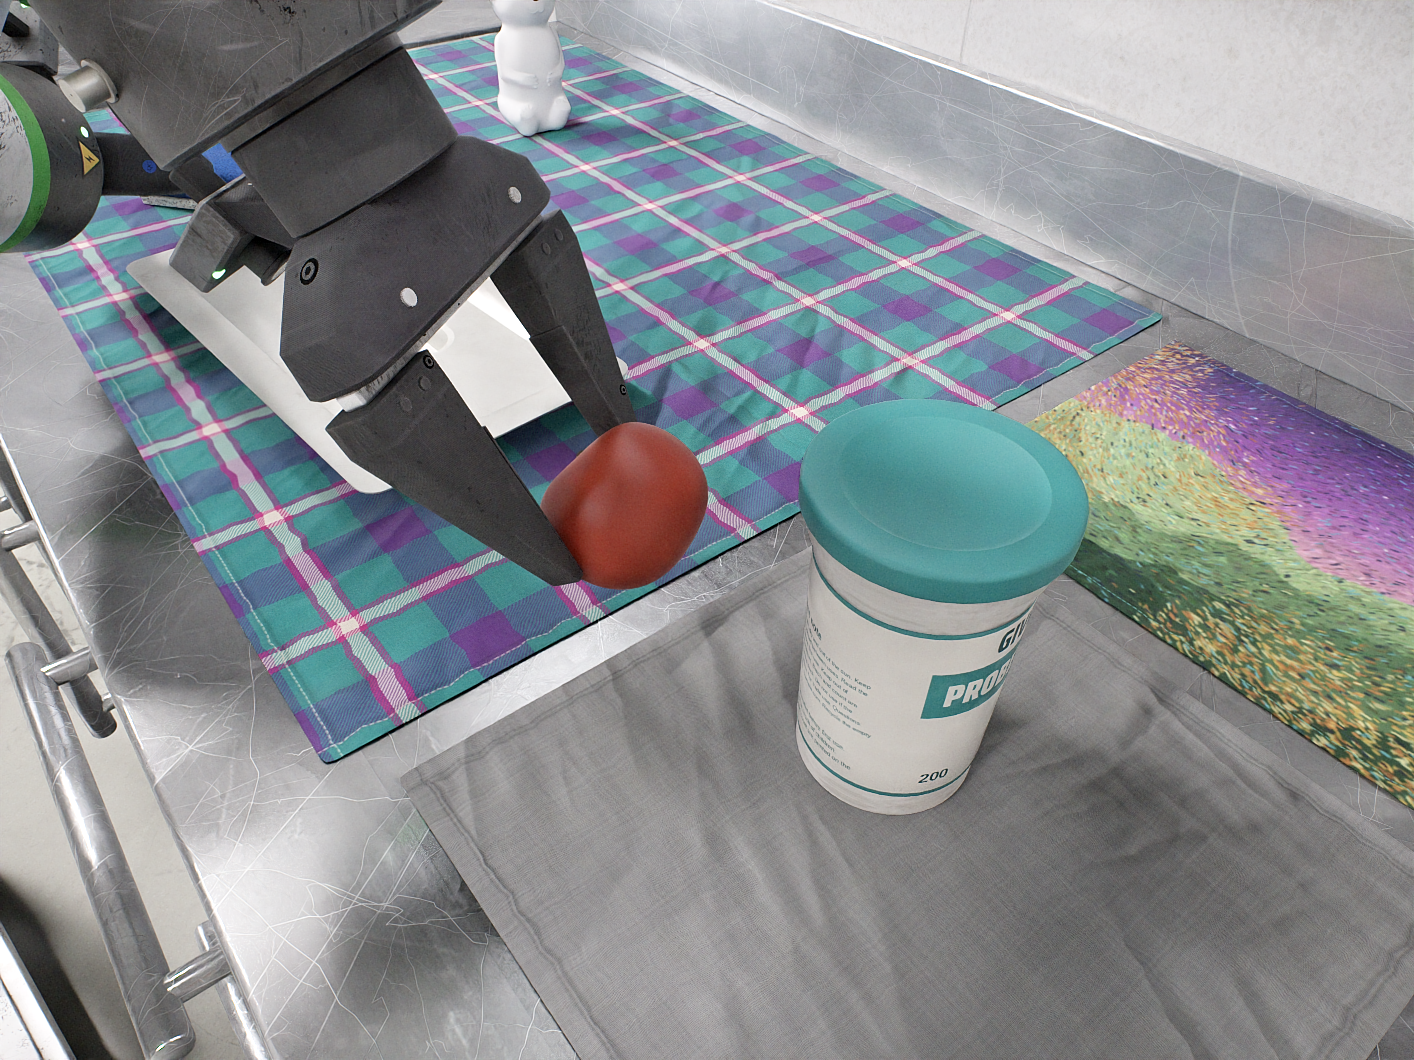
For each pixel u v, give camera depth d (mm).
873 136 865
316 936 357
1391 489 557
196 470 547
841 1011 340
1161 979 351
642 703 435
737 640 464
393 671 446
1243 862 385
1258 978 352
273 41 256
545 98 889
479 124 930
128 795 1384
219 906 364
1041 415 603
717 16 958
